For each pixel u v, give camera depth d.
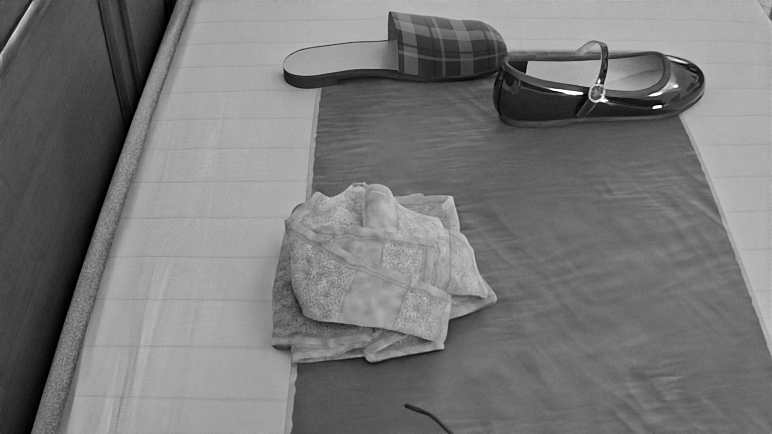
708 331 0.733
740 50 1.063
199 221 0.845
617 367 0.709
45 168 0.785
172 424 0.674
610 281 0.780
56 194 0.812
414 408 0.671
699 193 0.865
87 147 0.901
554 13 1.129
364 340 0.701
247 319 0.755
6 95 0.697
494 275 0.788
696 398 0.682
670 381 0.696
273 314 0.746
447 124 0.953
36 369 0.751
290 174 0.896
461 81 1.013
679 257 0.799
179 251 0.815
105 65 0.958
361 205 0.764
